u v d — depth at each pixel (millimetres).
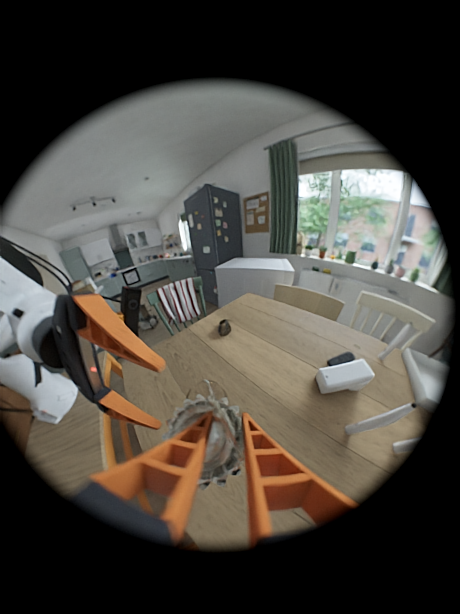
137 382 302
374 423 77
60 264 1857
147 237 3617
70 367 71
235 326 480
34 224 720
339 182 553
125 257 3621
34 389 126
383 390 144
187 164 1146
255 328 454
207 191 1017
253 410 220
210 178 1422
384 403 121
